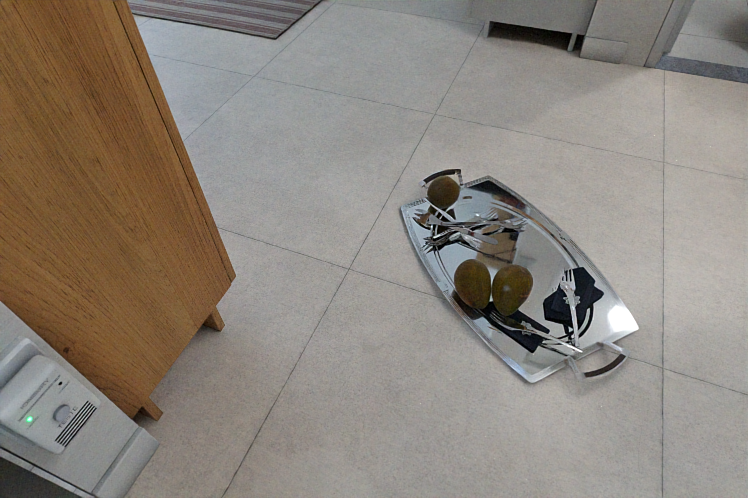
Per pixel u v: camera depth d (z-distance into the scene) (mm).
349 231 1059
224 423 779
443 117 1345
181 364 851
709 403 787
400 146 1260
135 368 690
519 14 1562
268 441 759
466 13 1626
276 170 1204
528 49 1599
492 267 983
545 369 820
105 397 627
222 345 875
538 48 1602
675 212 1080
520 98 1402
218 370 842
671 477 713
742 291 933
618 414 777
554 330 882
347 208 1108
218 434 768
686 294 931
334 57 1587
